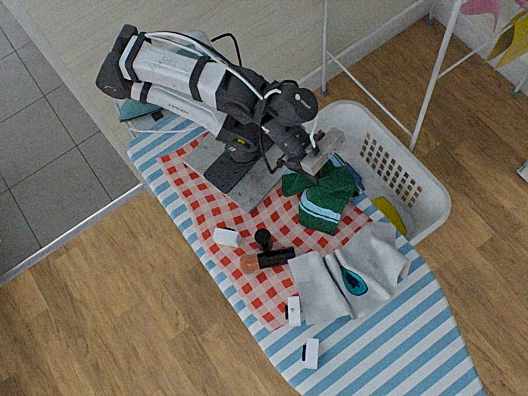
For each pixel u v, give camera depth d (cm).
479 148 205.9
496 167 202.0
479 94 215.4
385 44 230.2
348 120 195.6
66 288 200.8
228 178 111.5
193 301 193.6
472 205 197.0
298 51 196.9
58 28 126.3
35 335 194.7
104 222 210.2
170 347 187.8
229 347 185.7
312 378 96.1
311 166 88.5
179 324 190.8
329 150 89.9
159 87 98.0
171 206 112.9
